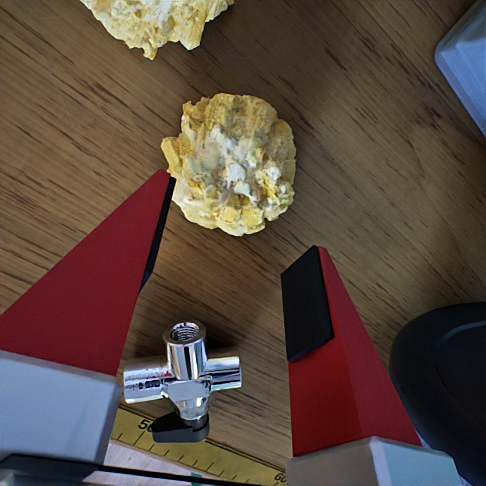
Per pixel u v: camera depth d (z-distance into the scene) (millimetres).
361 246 163
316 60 129
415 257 170
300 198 149
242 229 134
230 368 154
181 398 153
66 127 124
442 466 69
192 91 126
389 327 184
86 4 104
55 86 119
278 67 128
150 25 106
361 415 70
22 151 124
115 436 181
